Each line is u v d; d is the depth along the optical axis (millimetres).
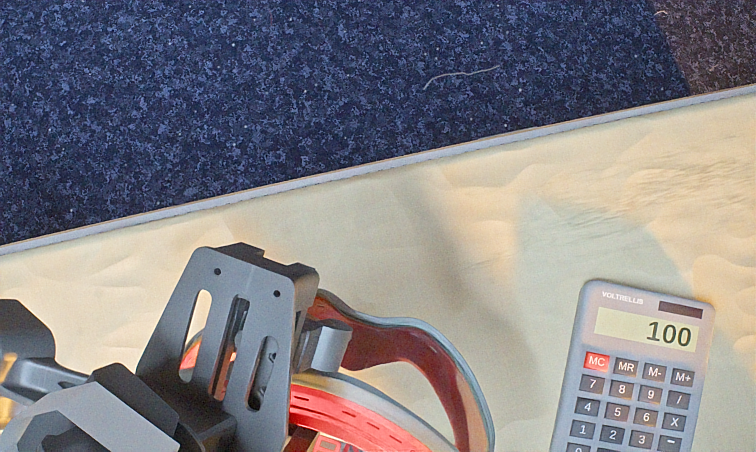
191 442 352
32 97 1638
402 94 1674
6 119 1625
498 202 759
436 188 759
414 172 762
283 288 371
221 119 1645
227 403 385
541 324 736
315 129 1649
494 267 746
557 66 1705
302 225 746
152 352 394
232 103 1653
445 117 1668
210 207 803
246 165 1626
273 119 1650
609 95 1697
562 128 839
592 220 760
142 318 720
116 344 714
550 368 728
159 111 1643
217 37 1684
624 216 762
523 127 1671
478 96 1681
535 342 732
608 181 769
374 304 733
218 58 1674
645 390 708
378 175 761
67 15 1682
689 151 780
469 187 761
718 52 1735
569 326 737
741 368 735
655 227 761
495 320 735
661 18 1745
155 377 395
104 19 1683
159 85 1655
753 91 861
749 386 731
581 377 710
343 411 468
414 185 759
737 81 1721
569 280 746
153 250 734
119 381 338
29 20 1676
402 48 1697
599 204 764
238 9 1701
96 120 1633
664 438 701
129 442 311
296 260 738
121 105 1642
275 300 373
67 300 720
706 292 750
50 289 721
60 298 720
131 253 732
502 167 767
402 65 1689
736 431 722
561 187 766
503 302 739
